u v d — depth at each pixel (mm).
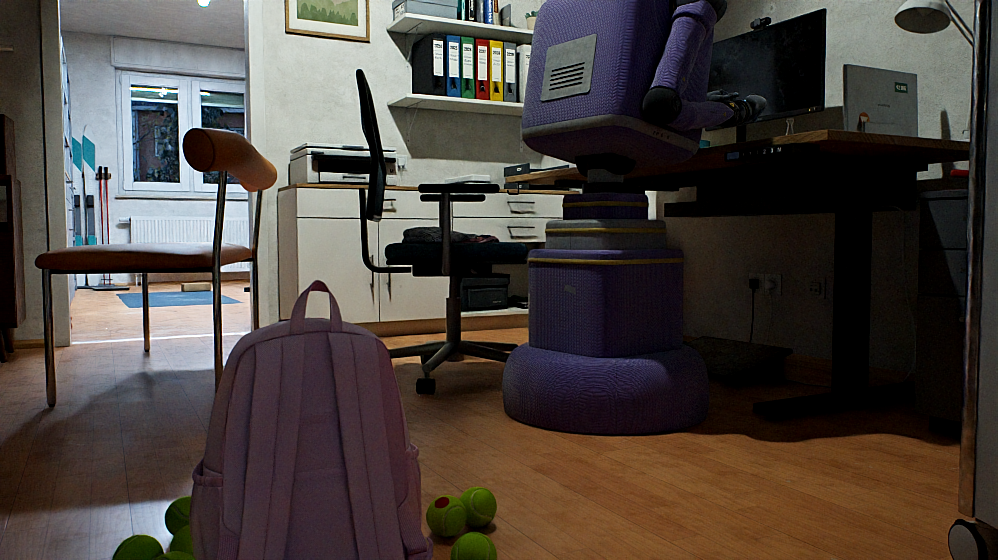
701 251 3420
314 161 3595
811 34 2501
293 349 1035
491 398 2360
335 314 1066
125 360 3112
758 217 3118
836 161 2123
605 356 1973
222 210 2354
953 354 1831
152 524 1332
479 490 1310
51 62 3437
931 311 1876
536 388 1989
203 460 1111
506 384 2138
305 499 1062
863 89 2267
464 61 4047
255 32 3829
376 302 3735
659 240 2113
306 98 3976
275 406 1024
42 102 3442
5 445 1843
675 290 2105
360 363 1070
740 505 1417
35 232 3455
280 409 1028
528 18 4348
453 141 4366
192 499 1051
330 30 4006
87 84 7599
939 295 1870
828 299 2830
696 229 3444
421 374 2775
